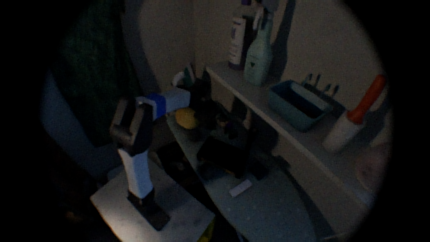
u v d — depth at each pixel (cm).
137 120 34.9
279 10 46.8
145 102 37.6
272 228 53.9
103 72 76.0
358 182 30.5
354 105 39.1
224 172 69.1
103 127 95.7
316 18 38.6
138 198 49.7
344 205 51.4
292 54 49.8
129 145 35.5
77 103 76.9
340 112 43.3
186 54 106.9
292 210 58.4
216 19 75.4
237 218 56.3
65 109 82.9
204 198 141.9
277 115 44.6
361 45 31.9
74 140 98.0
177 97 47.6
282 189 64.5
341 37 35.4
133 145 34.9
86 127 88.6
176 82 89.3
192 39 102.1
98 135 96.8
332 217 58.0
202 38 93.7
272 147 76.8
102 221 120.8
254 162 73.2
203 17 84.0
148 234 53.3
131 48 85.0
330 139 34.4
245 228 53.9
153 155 147.3
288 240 51.0
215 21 76.7
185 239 53.2
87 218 86.6
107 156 123.5
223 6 67.4
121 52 76.6
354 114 28.9
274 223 55.2
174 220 57.5
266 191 63.8
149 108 35.4
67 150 98.8
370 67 32.1
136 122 34.9
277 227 54.2
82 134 99.2
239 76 59.0
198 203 62.5
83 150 106.9
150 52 92.7
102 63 73.1
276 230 53.4
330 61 40.4
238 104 88.0
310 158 36.6
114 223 54.6
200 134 78.1
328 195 56.9
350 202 48.8
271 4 37.8
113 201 60.4
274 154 77.5
